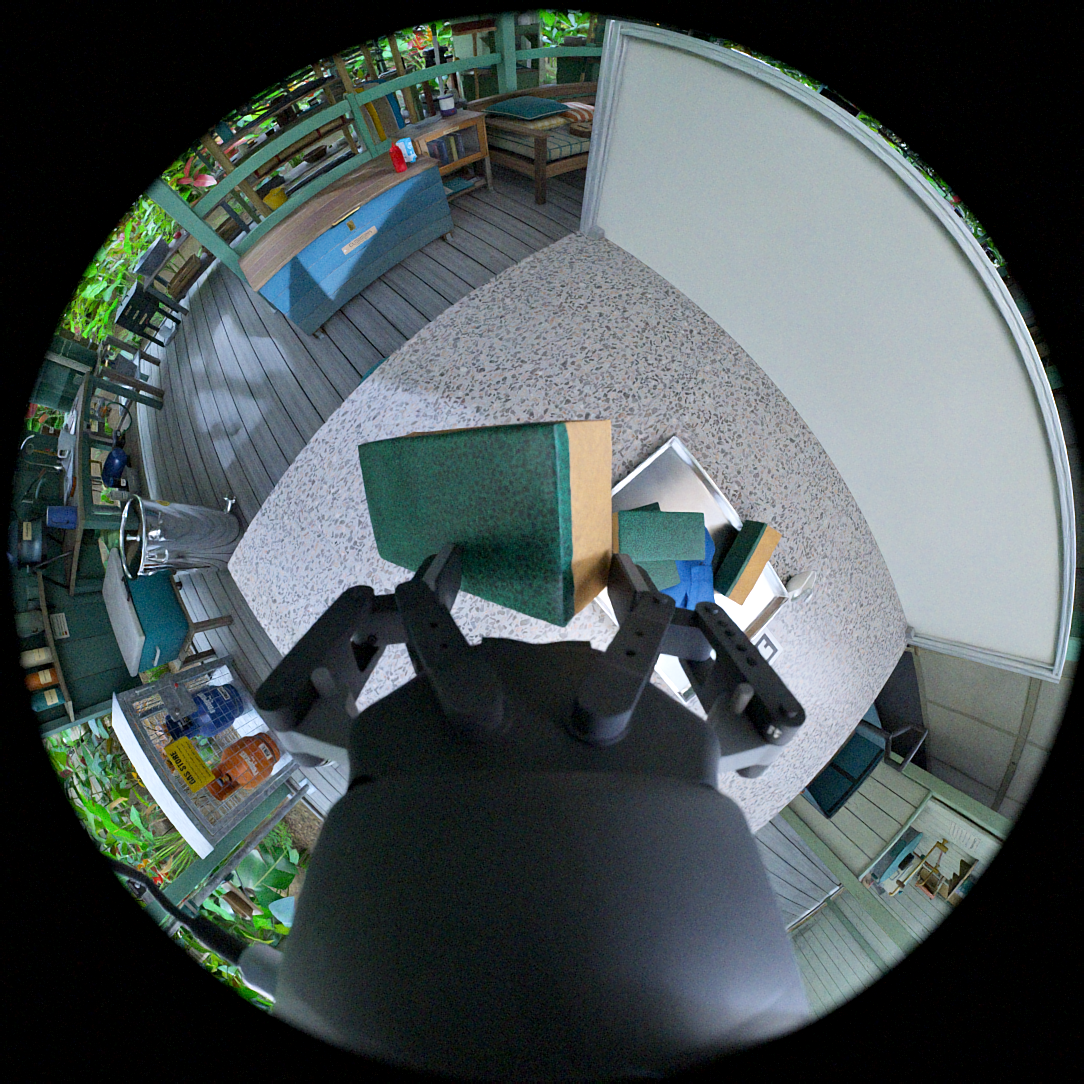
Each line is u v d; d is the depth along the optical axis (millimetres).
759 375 599
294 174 1023
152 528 712
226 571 1326
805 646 607
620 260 591
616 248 591
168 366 1283
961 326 134
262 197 994
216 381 1307
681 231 439
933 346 205
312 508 585
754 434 600
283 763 1262
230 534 1218
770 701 67
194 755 712
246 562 582
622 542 500
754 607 602
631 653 79
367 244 1022
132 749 460
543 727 63
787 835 1407
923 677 816
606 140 302
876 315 268
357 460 586
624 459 596
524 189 1333
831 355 413
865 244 187
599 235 575
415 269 1329
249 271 755
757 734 65
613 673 67
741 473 600
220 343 1301
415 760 52
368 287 1325
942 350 193
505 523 127
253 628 1333
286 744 56
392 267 1326
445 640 77
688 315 595
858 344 342
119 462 872
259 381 1317
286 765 1157
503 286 587
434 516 153
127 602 666
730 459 599
